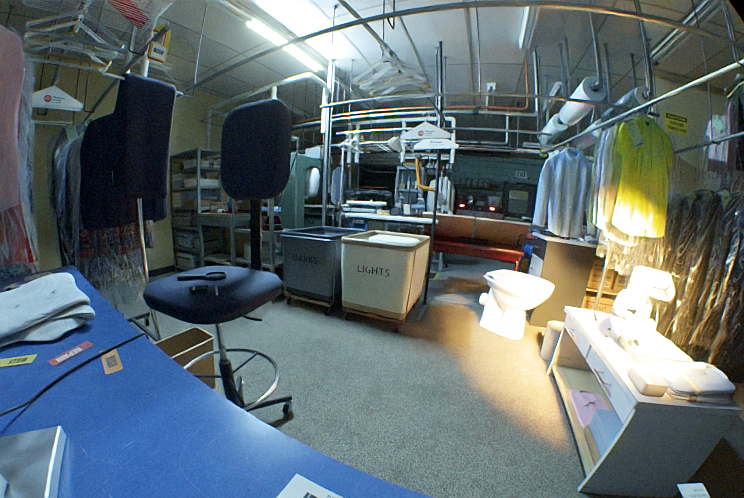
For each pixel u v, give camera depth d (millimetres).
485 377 1506
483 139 5438
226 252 3392
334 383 1462
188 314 651
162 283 797
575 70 1902
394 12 818
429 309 2630
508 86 2725
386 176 8361
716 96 945
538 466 820
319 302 2400
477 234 3051
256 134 926
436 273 4070
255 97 3746
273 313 2371
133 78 710
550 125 1941
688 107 1183
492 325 2172
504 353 1777
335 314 2433
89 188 923
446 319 2394
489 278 2094
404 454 976
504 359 1697
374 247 1999
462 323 2309
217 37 1974
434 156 4215
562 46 1607
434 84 3091
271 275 986
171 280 836
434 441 1041
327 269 2270
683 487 65
